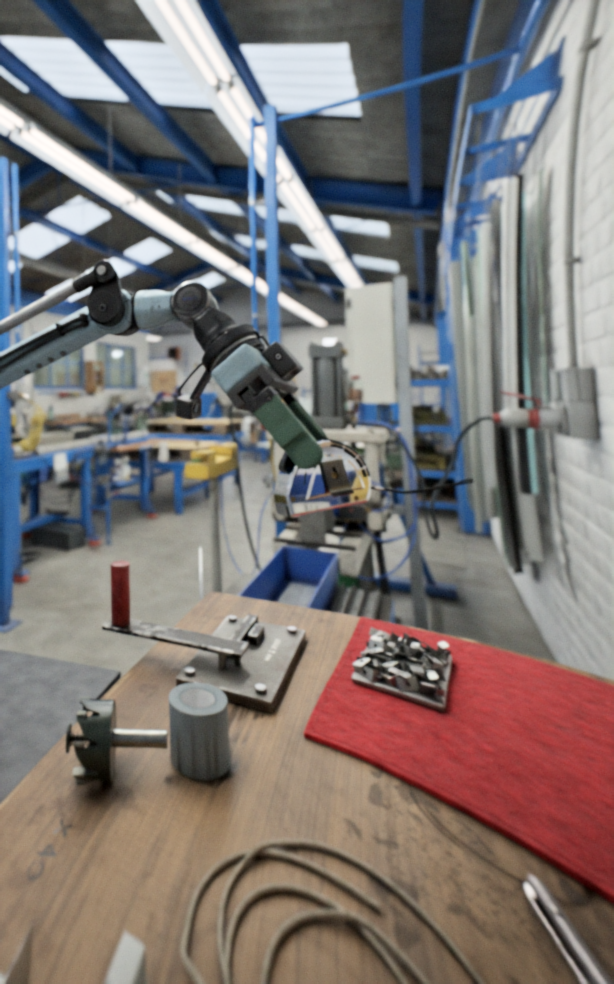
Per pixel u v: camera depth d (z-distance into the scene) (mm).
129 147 6608
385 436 2190
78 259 10928
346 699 647
